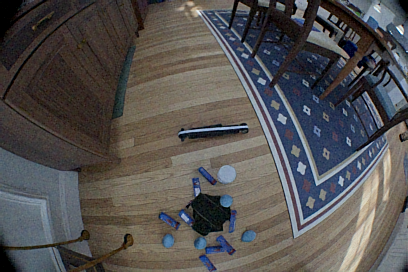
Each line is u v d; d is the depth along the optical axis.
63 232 0.337
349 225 0.499
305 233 0.535
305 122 0.773
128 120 0.784
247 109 0.804
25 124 0.120
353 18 0.231
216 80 0.888
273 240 0.539
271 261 0.492
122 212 0.587
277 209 0.600
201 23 1.279
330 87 0.703
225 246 0.497
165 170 0.677
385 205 0.460
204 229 0.539
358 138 0.735
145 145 0.724
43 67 0.145
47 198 0.316
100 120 0.506
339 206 0.562
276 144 0.720
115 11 0.531
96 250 0.469
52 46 0.150
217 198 0.608
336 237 0.487
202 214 0.562
